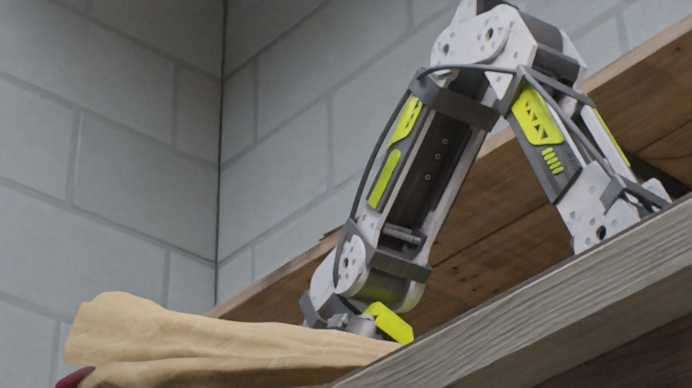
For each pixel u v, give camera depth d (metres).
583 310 0.729
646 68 1.538
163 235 2.496
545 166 1.103
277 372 0.960
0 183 2.307
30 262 2.281
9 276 2.242
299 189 2.433
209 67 2.755
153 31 2.692
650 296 0.707
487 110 1.290
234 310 1.973
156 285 2.440
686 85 1.565
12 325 2.207
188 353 1.004
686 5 1.878
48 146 2.406
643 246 0.712
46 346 2.235
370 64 2.401
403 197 1.331
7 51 2.428
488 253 1.859
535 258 1.873
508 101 1.162
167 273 2.469
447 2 2.292
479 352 0.778
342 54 2.474
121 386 1.004
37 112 2.420
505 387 0.790
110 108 2.536
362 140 2.341
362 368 0.853
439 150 1.326
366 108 2.363
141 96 2.599
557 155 1.094
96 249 2.385
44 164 2.384
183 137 2.628
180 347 1.014
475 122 1.292
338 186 2.353
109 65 2.578
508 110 1.163
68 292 2.308
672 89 1.571
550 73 1.202
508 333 0.766
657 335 0.732
